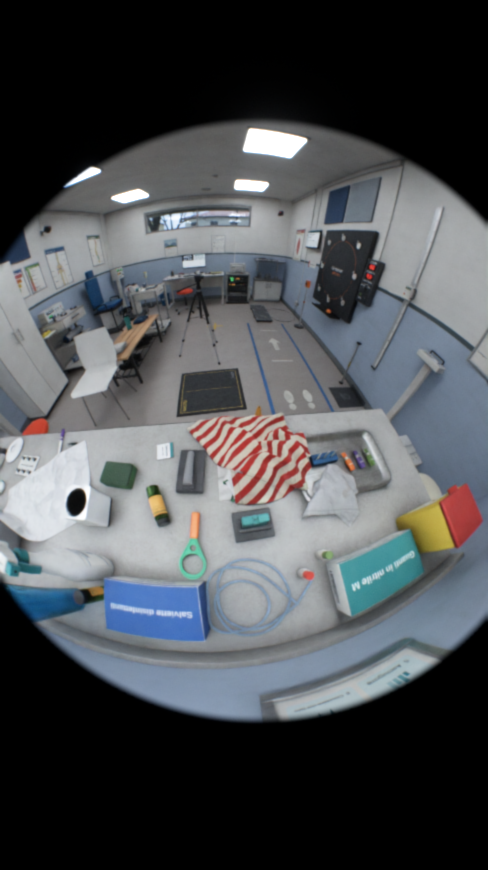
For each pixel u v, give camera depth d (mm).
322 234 1971
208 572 305
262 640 215
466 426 800
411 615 169
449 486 913
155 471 438
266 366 2288
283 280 4026
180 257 3201
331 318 2370
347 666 110
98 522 290
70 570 161
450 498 257
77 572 170
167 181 1244
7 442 381
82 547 275
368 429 585
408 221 727
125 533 326
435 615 129
